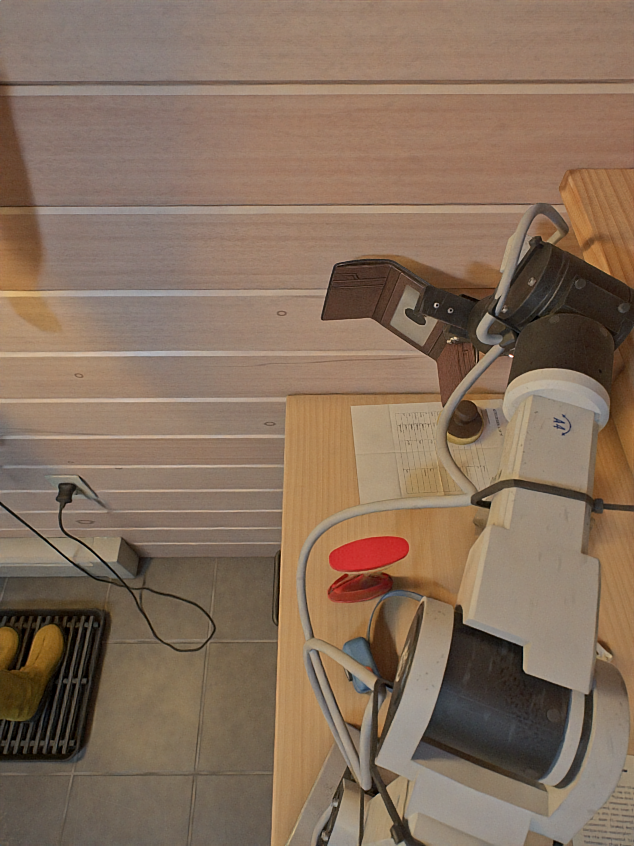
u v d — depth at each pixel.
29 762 1.327
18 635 1.430
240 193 0.541
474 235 0.587
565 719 0.222
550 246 0.343
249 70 0.443
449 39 0.424
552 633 0.231
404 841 0.242
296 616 0.664
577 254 0.611
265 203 0.551
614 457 0.778
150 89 0.458
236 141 0.495
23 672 1.277
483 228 0.579
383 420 0.810
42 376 0.808
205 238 0.589
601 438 0.795
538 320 0.331
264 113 0.473
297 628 0.656
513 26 0.416
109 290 0.663
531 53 0.433
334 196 0.545
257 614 1.510
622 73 0.446
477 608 0.237
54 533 1.407
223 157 0.508
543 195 0.545
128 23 0.413
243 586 1.550
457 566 0.696
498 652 0.238
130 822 1.265
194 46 0.427
